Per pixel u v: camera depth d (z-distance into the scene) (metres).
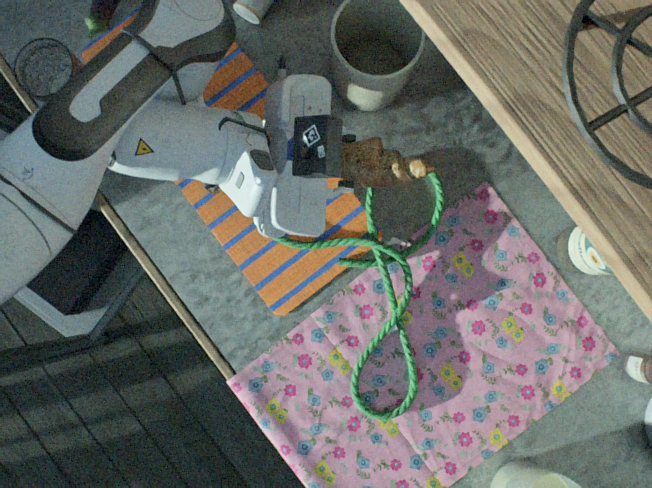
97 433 1.752
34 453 1.750
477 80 0.419
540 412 0.861
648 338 0.866
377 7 0.780
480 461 0.858
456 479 0.857
